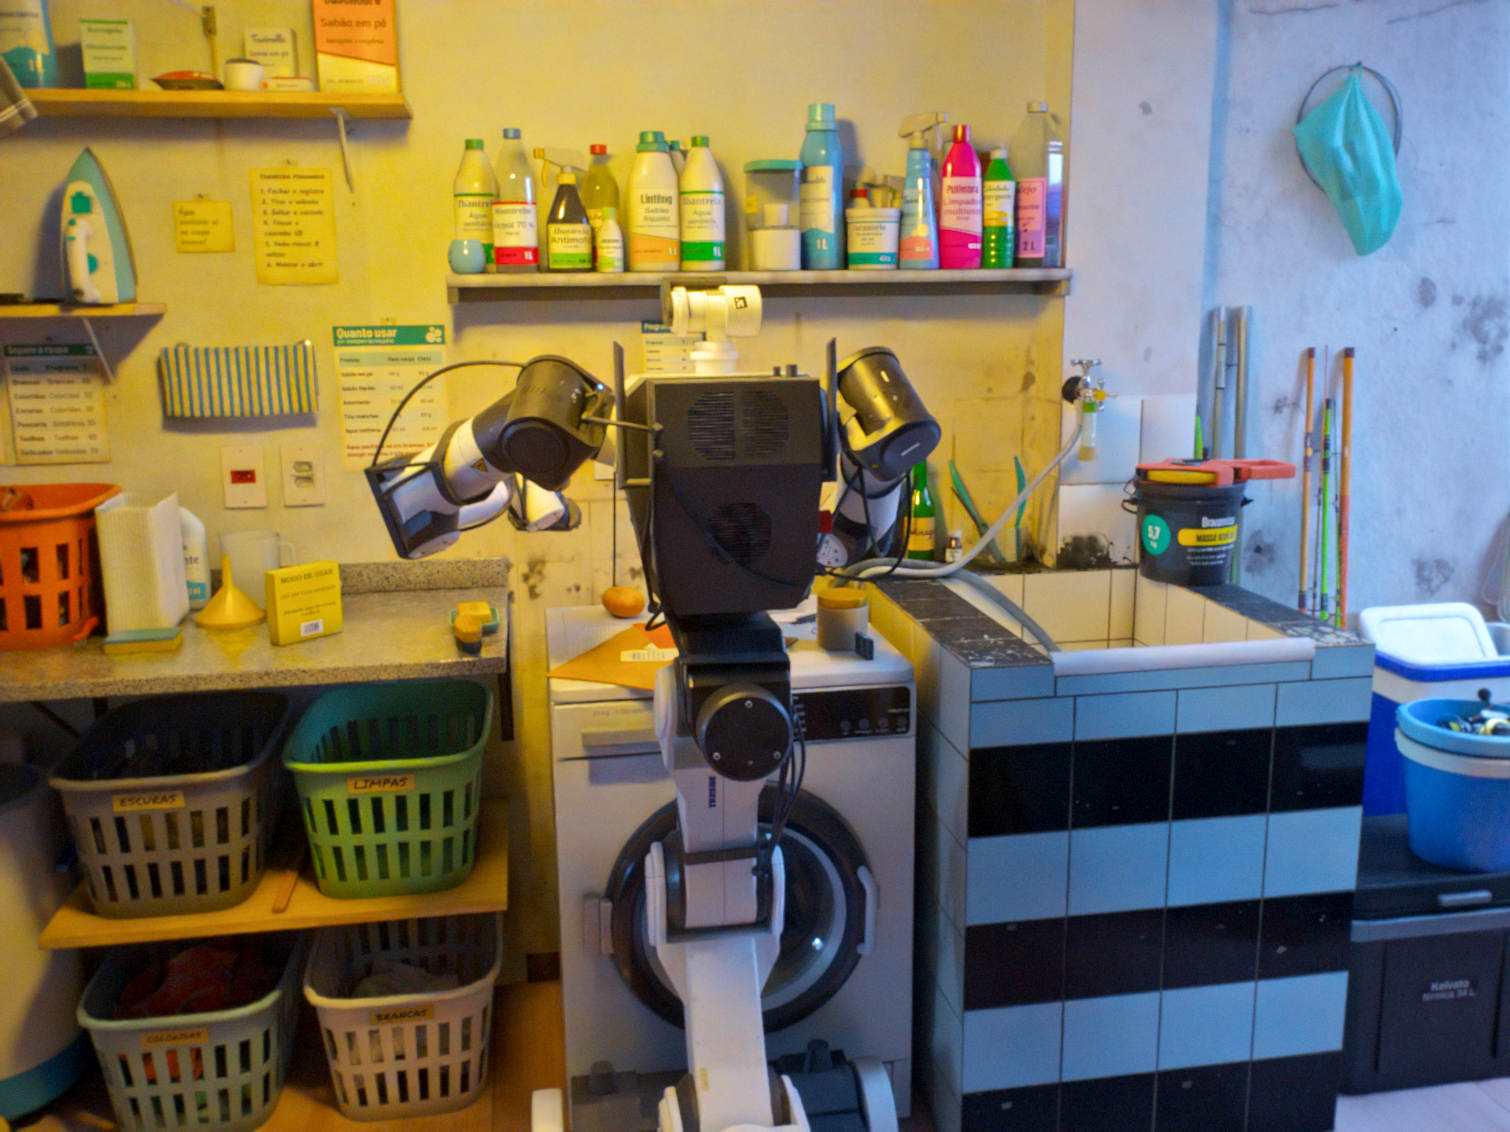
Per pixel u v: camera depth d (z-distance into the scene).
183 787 2.226
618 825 2.196
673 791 2.201
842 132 2.669
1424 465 2.922
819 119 2.541
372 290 2.578
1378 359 2.852
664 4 2.565
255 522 2.627
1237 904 2.246
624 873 2.177
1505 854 2.423
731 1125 1.888
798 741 2.216
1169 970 2.249
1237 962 2.269
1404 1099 2.462
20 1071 2.386
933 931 2.348
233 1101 2.371
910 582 2.673
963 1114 2.237
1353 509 2.914
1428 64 2.742
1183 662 2.139
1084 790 2.155
